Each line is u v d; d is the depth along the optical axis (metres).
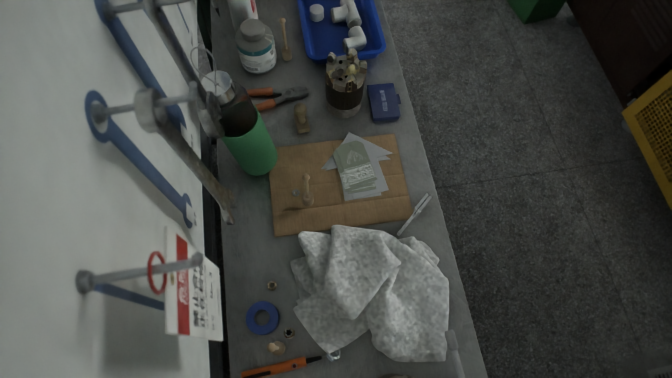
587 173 1.666
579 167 1.677
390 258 0.641
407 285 0.649
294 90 0.807
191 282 0.300
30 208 0.196
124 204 0.303
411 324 0.630
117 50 0.329
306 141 0.776
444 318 0.634
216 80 0.540
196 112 0.575
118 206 0.293
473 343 0.638
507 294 1.459
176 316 0.258
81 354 0.220
